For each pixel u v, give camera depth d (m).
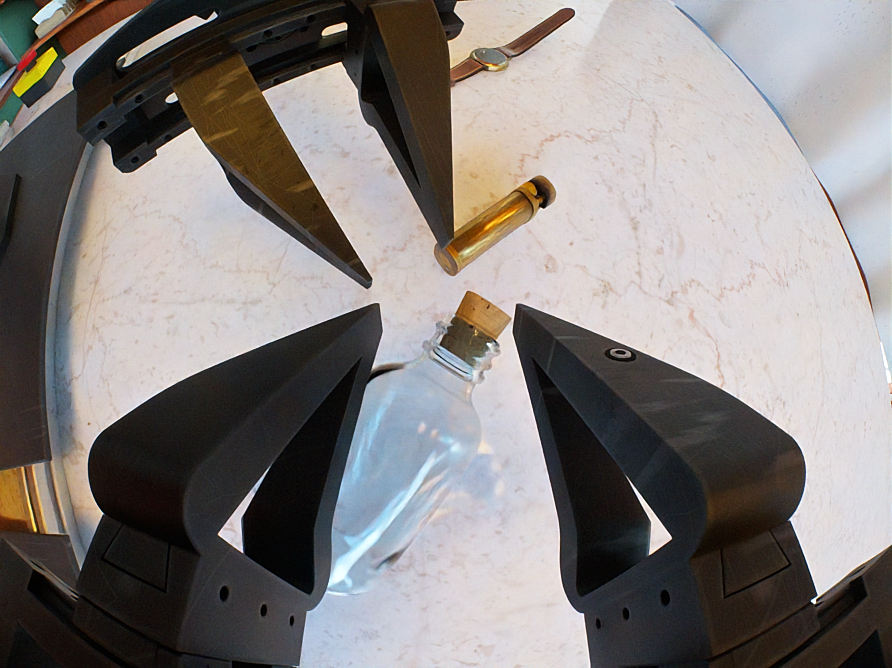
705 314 0.206
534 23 0.274
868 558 0.175
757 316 0.214
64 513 0.109
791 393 0.204
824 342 0.226
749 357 0.204
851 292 0.261
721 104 0.296
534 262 0.196
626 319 0.195
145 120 0.081
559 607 0.150
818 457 0.194
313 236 0.080
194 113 0.058
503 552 0.156
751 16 0.278
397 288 0.182
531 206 0.172
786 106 0.326
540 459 0.170
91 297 0.155
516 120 0.224
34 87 0.166
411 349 0.175
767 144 0.296
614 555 0.058
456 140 0.212
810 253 0.254
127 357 0.152
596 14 0.308
